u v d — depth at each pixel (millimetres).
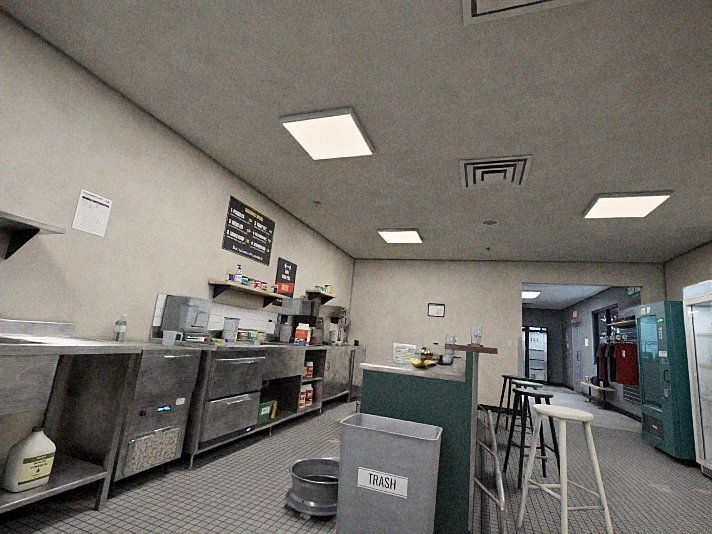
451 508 1930
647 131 2499
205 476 2474
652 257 5458
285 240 4873
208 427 2617
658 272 5676
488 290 6477
